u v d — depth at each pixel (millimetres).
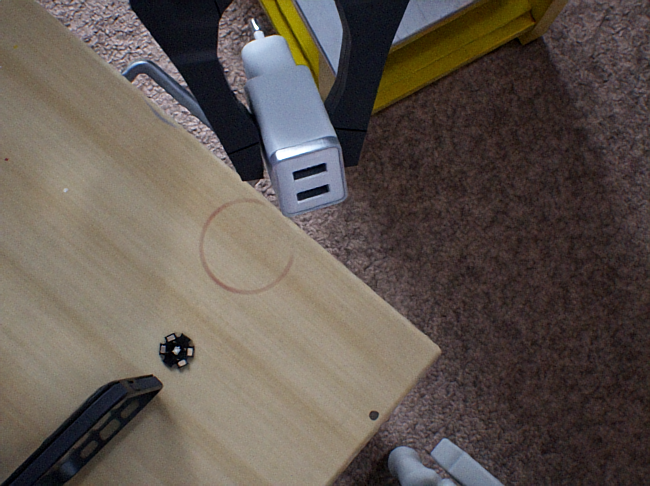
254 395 743
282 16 1538
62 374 744
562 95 1668
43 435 742
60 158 754
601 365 1640
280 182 497
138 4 475
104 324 747
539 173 1660
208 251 750
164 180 753
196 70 485
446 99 1667
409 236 1653
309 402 743
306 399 743
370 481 1629
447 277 1649
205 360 745
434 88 1669
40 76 758
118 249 750
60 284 748
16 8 761
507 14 1524
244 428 742
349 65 492
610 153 1661
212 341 746
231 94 490
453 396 1637
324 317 747
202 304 747
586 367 1640
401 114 1666
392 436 1633
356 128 500
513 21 1537
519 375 1639
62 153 755
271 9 1539
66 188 753
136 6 475
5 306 747
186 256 750
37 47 760
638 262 1650
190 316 747
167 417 742
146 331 746
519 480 1628
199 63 485
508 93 1668
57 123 756
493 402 1636
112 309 747
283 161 487
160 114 757
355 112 498
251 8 1677
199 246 750
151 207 752
